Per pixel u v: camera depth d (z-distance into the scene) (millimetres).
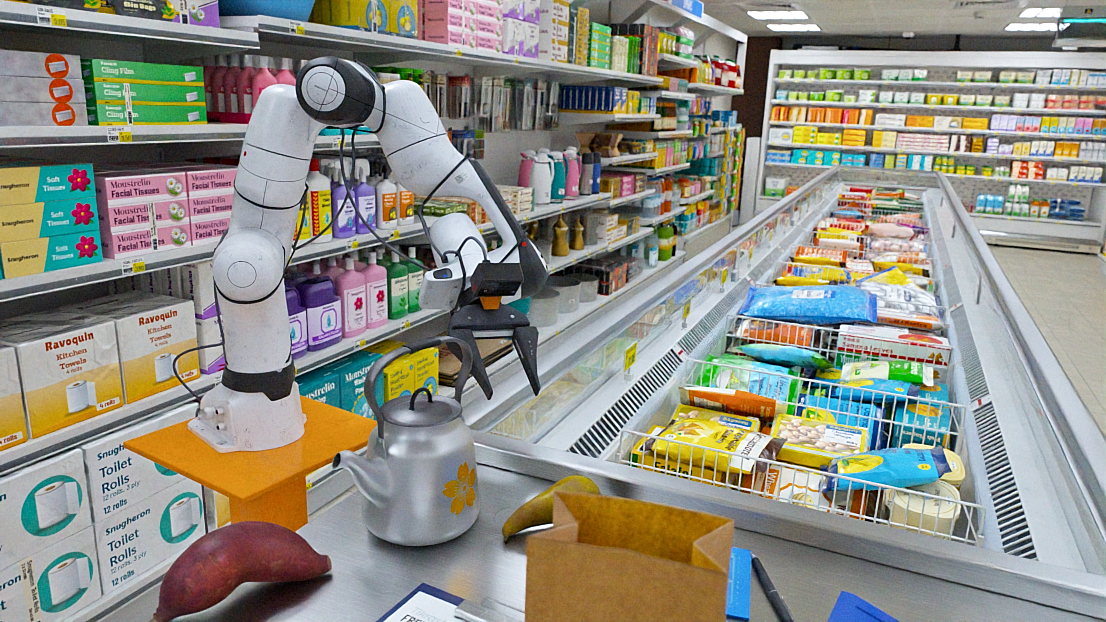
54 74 1684
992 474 1559
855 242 4260
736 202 8505
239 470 1279
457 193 1285
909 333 2516
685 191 6832
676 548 547
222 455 1330
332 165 2571
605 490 1045
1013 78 8593
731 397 1903
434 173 1255
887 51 8896
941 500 1409
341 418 1501
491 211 1295
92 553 1885
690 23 7959
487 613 776
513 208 3857
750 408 1915
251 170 1253
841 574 887
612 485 1039
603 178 5111
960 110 9348
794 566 899
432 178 1257
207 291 2143
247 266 1213
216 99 2301
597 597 494
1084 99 8362
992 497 1477
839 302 2679
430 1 3061
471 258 1200
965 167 9094
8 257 1646
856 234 4459
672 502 1006
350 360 2806
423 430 884
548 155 4286
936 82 8880
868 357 2464
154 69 1900
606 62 4663
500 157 4501
